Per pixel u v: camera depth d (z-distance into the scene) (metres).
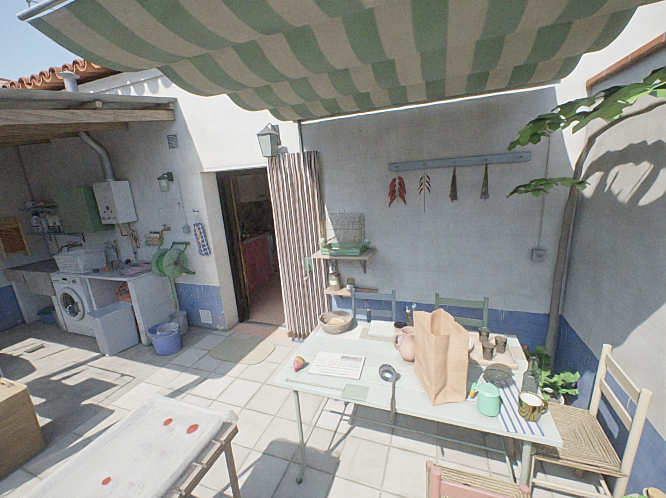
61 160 3.942
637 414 1.202
